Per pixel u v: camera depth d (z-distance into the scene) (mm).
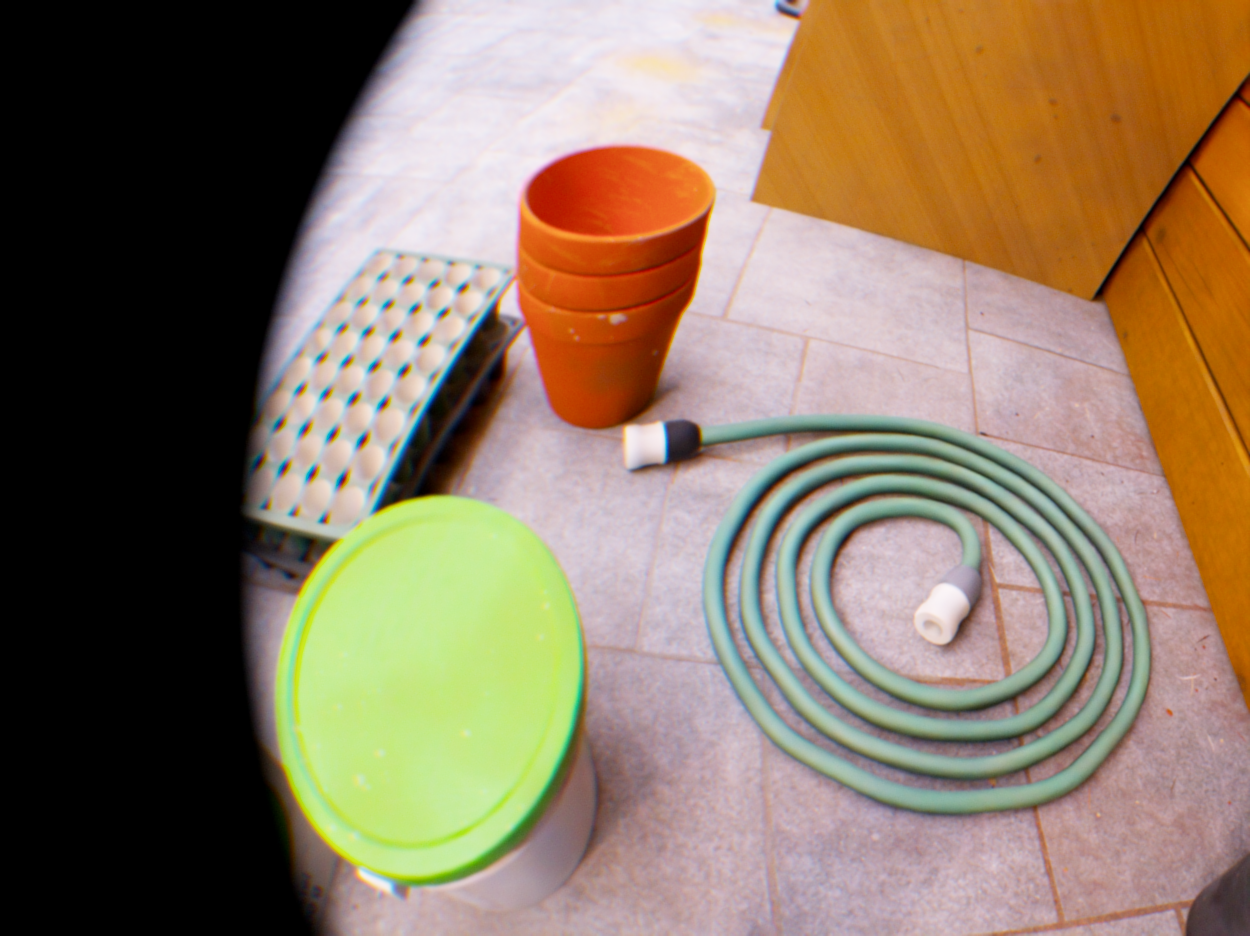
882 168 739
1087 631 612
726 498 471
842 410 605
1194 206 884
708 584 408
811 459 539
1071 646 613
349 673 117
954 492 615
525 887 200
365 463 183
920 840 423
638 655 358
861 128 681
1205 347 814
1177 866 534
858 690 446
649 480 428
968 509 627
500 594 199
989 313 856
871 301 726
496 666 184
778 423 519
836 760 403
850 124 670
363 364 186
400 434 206
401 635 148
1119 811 536
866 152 711
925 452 631
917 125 710
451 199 349
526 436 357
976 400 736
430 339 240
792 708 418
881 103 665
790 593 450
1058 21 660
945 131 732
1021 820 480
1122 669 633
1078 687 590
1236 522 729
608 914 255
